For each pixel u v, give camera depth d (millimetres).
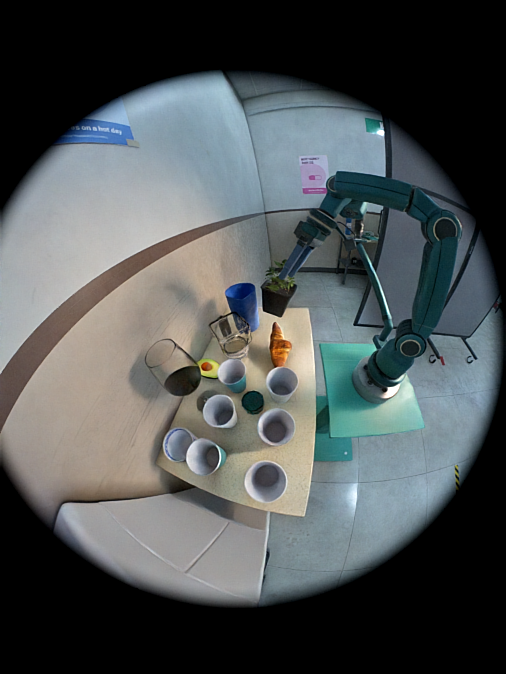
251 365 472
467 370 497
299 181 1404
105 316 212
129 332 266
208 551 110
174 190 304
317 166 1153
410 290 696
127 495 198
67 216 106
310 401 347
